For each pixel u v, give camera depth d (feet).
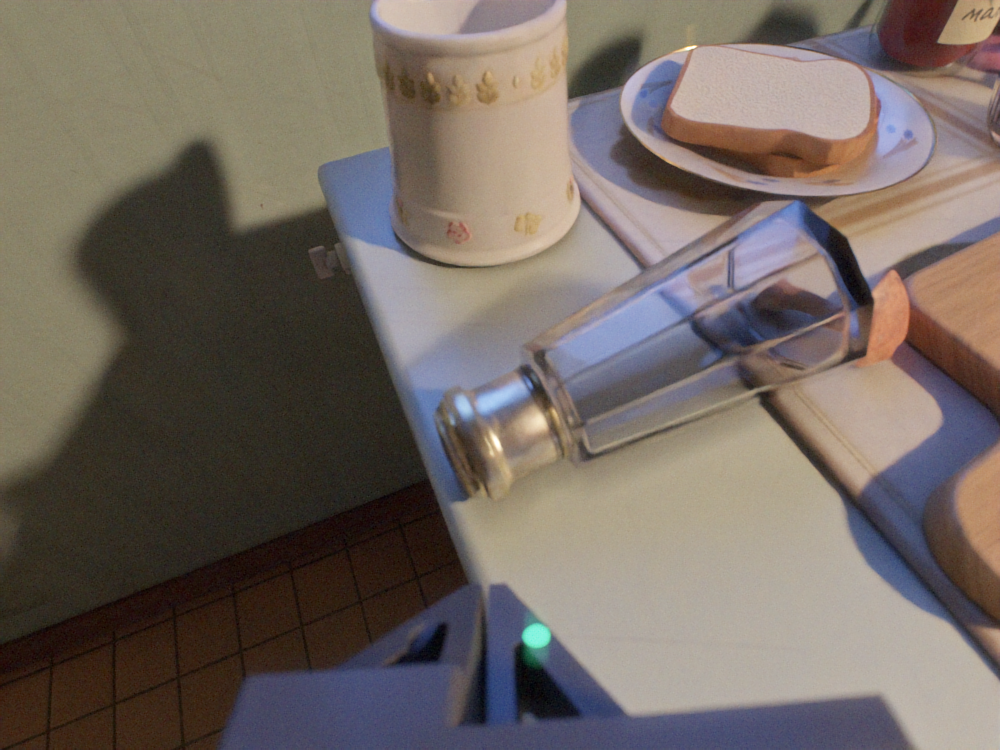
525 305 0.830
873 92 0.956
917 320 0.717
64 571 2.488
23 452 1.898
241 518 2.740
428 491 3.227
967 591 0.540
